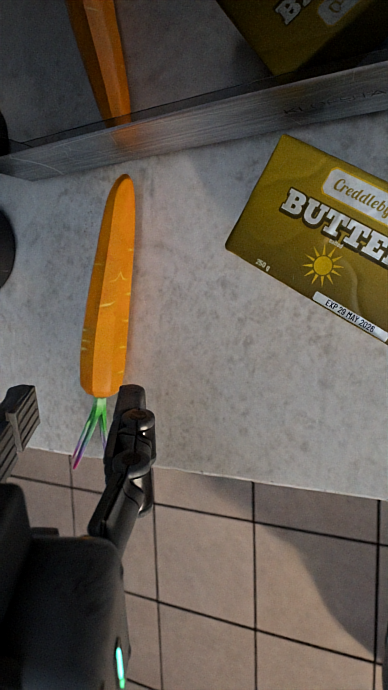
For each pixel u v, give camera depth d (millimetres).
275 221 234
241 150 279
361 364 261
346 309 223
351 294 221
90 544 130
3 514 112
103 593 119
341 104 221
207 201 292
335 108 226
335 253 223
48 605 113
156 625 1499
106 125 239
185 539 1415
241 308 289
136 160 312
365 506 1168
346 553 1201
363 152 249
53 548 129
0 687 93
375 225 214
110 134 249
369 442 263
